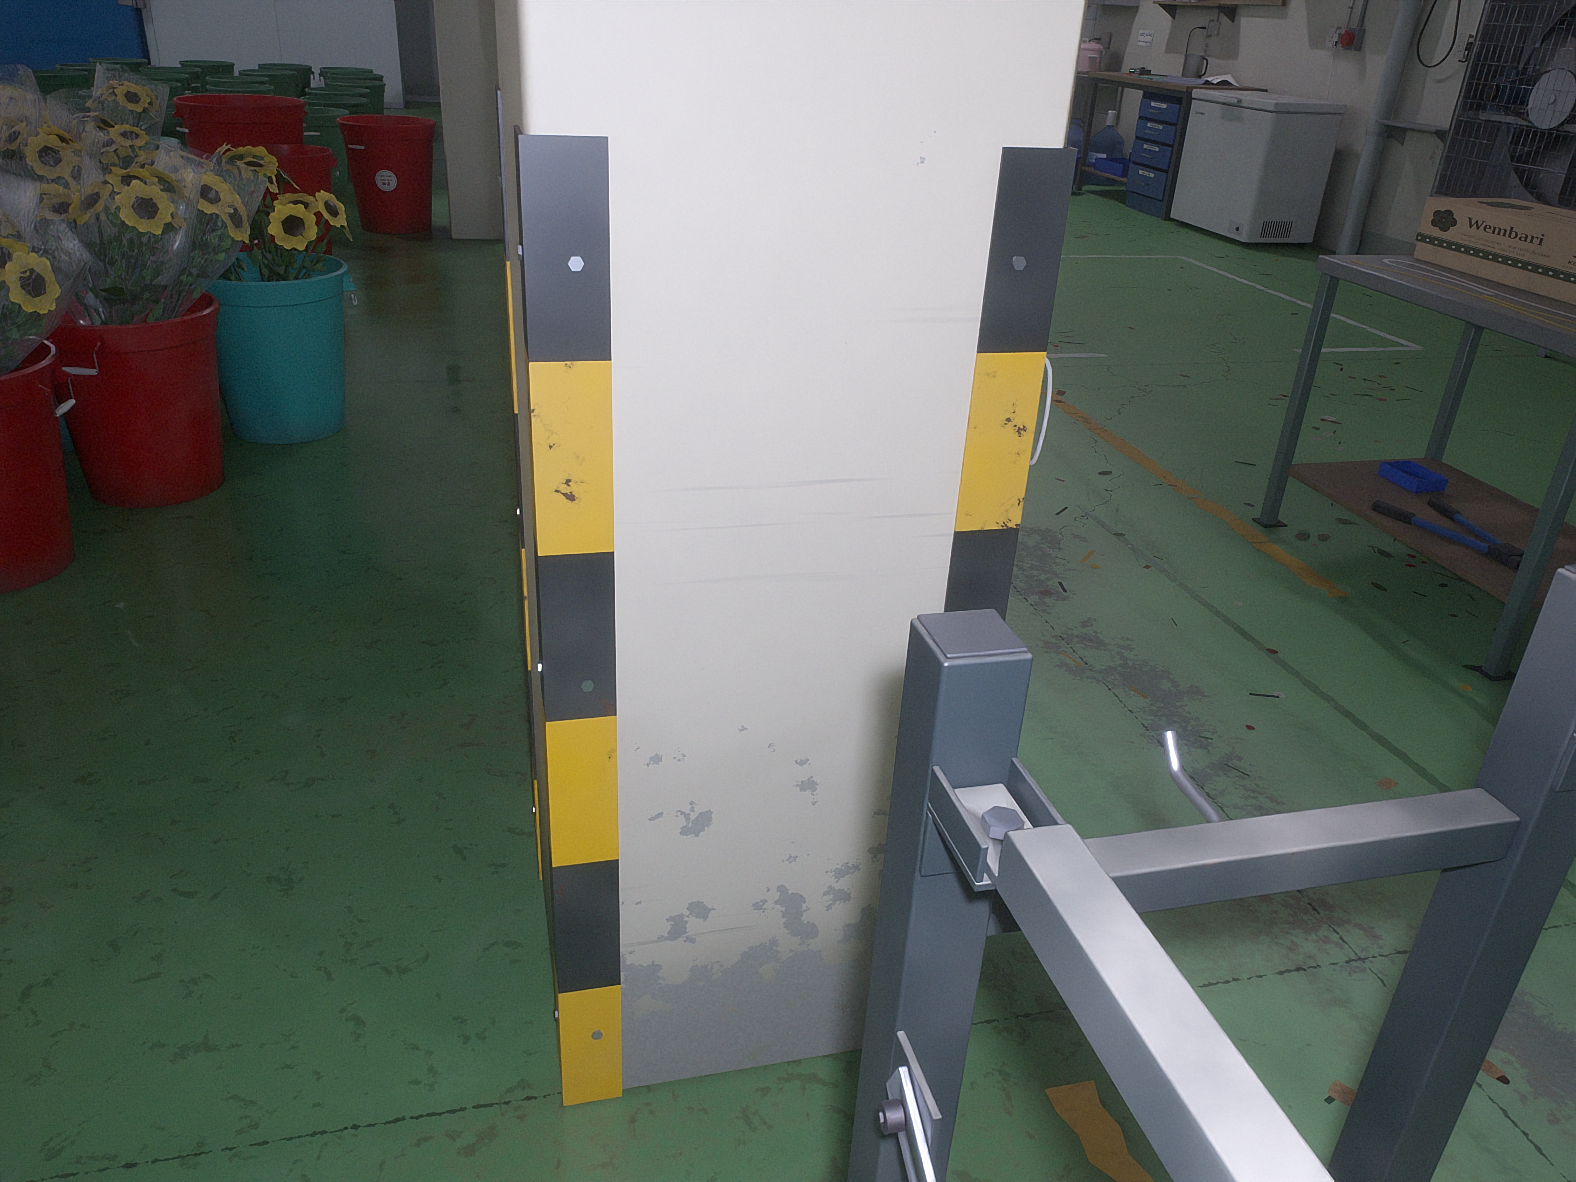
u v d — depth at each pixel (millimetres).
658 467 1144
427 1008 1630
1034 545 3138
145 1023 1583
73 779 2042
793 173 1050
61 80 8509
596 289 1049
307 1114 1470
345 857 1899
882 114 1046
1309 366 3134
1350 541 3271
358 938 1741
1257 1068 1610
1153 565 3062
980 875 405
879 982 520
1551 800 542
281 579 2746
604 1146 1451
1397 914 1904
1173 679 2542
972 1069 1584
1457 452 4010
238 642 2482
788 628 1263
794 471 1181
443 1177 1403
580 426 1102
